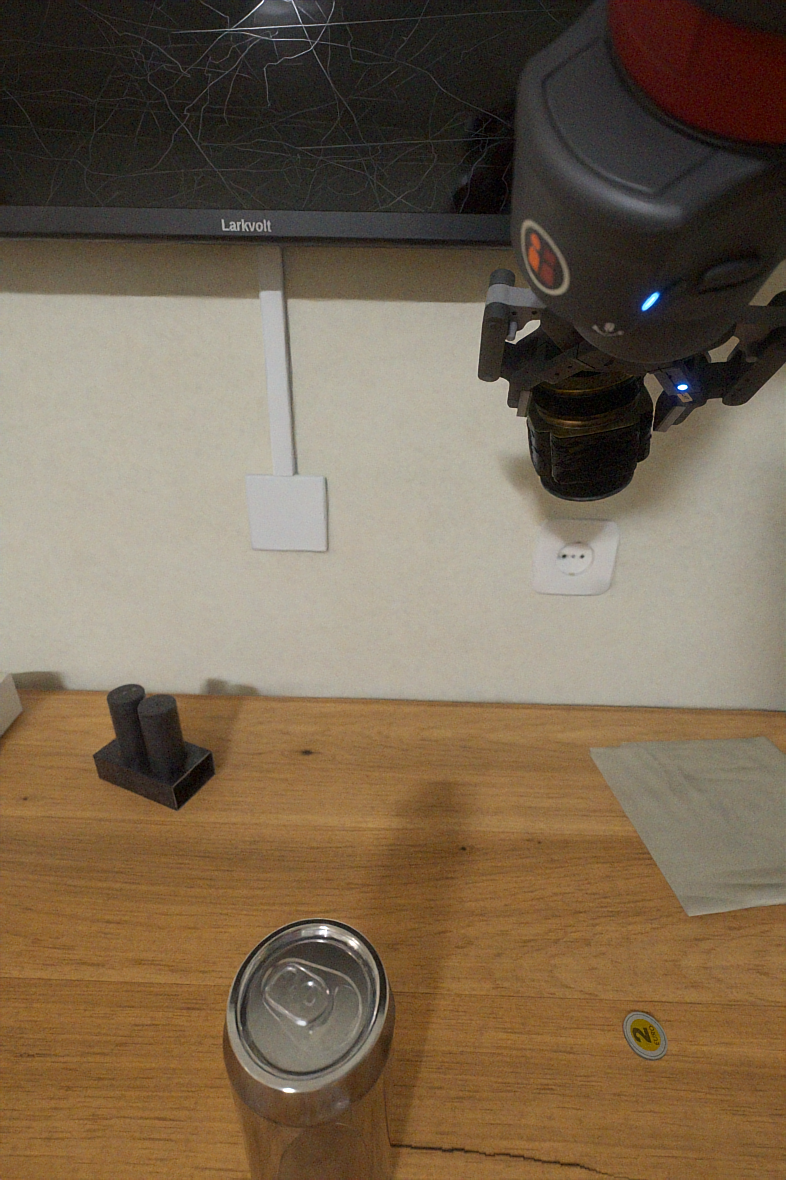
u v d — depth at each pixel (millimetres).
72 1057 335
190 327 506
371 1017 207
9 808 502
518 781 544
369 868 454
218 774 545
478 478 560
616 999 369
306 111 378
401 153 386
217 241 415
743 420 530
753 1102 322
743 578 600
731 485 557
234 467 561
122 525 591
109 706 497
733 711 650
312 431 544
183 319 503
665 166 133
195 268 486
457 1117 313
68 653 663
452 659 653
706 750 582
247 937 402
